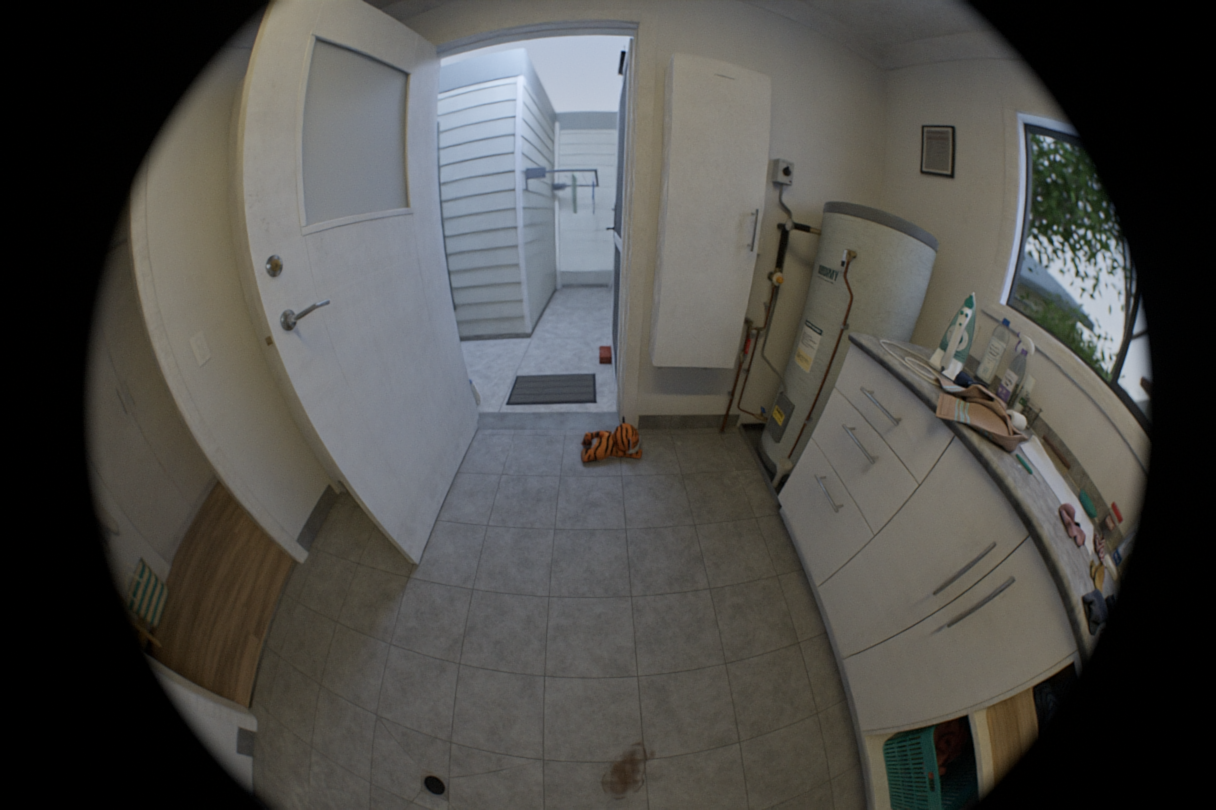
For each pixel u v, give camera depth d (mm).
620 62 831
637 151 908
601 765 457
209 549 498
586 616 890
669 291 1111
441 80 1220
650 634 840
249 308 534
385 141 556
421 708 509
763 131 721
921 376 515
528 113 1766
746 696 624
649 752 496
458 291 2435
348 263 585
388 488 841
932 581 370
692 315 1172
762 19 446
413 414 1022
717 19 489
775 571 1010
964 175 394
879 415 642
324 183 400
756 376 1570
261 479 647
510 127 1632
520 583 973
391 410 880
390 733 387
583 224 3858
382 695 494
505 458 1502
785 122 791
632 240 1131
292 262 382
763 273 1232
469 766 385
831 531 806
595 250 4097
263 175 195
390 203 708
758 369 1544
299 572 741
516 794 335
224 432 466
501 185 1927
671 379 1559
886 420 614
